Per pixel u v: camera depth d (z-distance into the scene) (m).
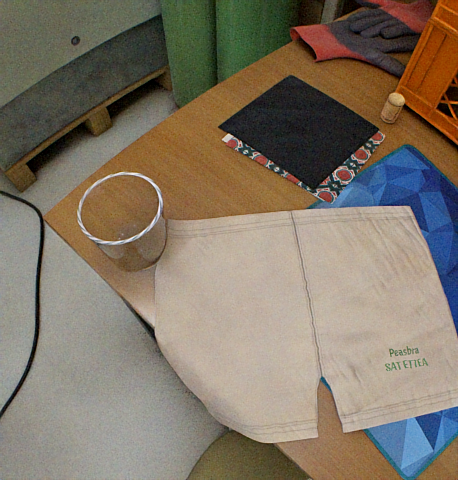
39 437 1.129
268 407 0.410
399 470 0.404
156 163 0.457
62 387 1.153
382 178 0.458
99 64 1.025
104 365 1.165
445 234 0.448
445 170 0.466
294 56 0.494
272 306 0.426
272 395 0.413
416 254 0.440
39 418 1.137
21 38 0.759
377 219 0.446
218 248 0.437
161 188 0.451
